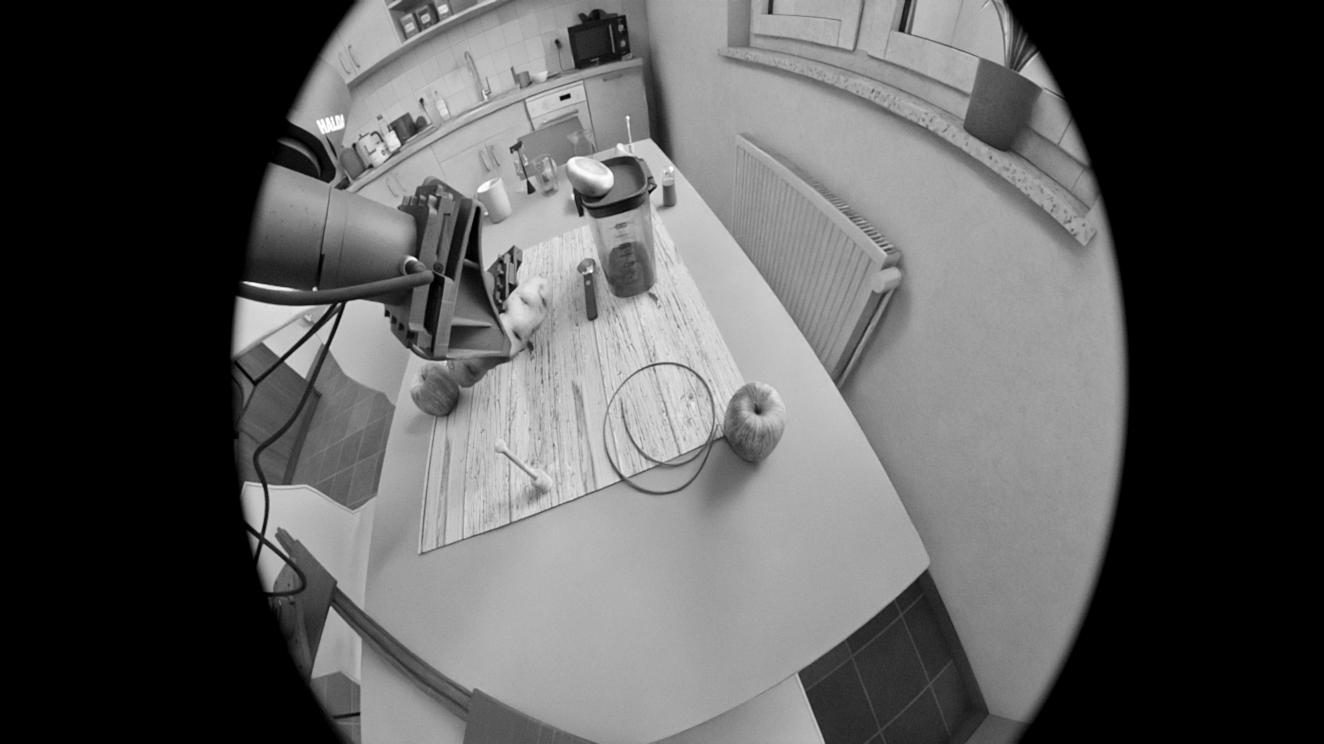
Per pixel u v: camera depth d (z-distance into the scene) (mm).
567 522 319
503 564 294
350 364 648
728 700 220
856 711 633
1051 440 351
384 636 227
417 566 288
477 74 1574
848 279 771
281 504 358
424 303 150
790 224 966
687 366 413
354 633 416
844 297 812
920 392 699
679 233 605
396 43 1055
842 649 736
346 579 464
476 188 1800
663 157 866
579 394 406
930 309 606
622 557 296
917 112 441
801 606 256
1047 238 297
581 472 347
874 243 642
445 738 191
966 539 594
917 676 642
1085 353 268
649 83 2181
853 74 633
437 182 232
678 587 278
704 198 1935
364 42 935
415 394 352
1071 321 285
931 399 664
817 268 904
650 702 223
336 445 1260
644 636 255
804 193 837
